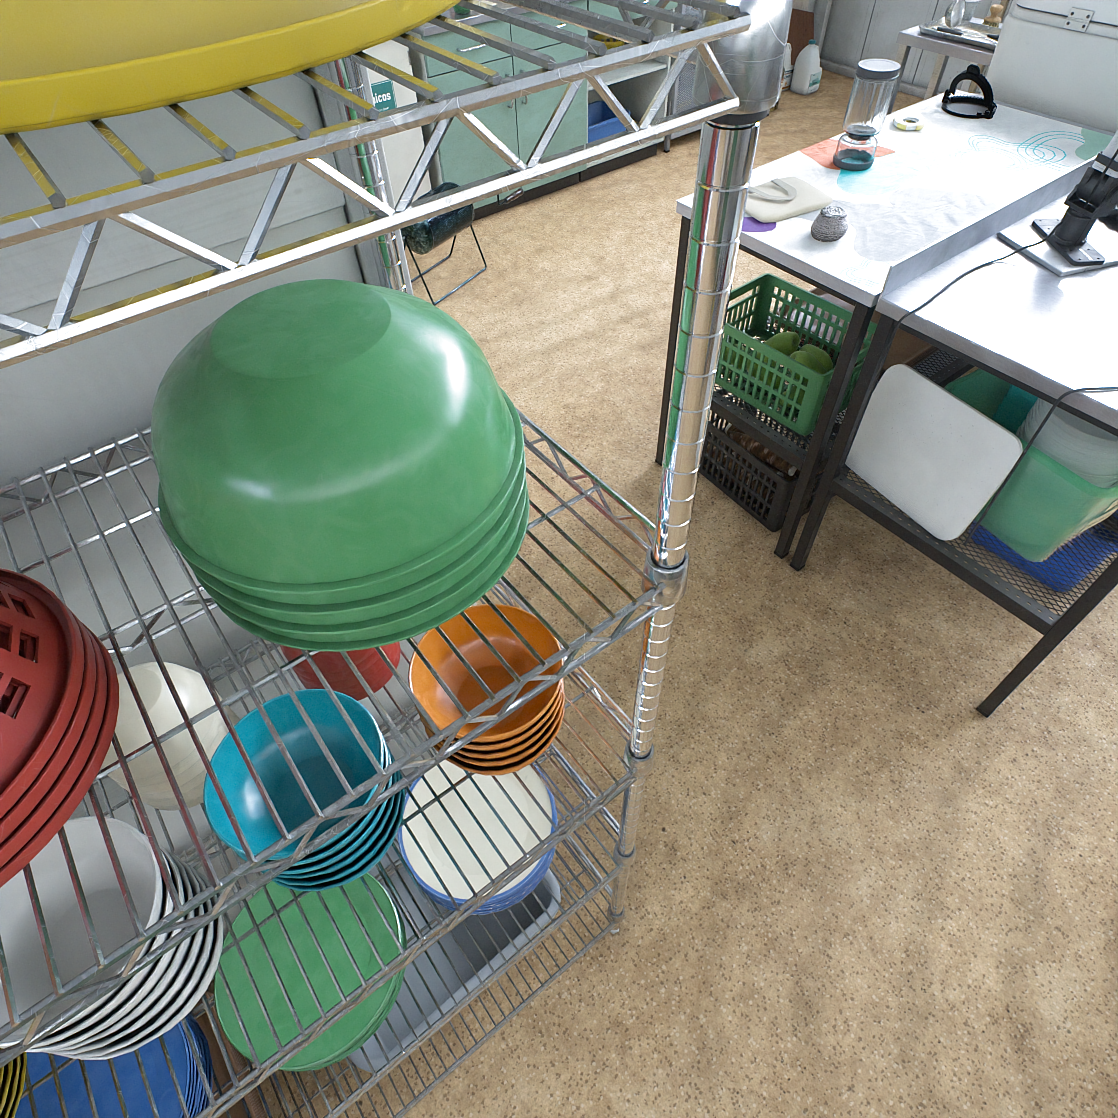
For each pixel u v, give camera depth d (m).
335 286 0.471
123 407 0.658
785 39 0.277
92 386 0.630
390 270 0.693
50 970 0.372
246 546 0.429
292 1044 0.641
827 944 1.489
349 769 0.693
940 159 1.889
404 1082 1.357
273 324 0.443
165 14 0.199
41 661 0.420
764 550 2.190
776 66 0.281
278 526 0.416
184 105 0.548
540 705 0.734
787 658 1.939
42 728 0.407
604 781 1.730
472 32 0.244
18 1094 0.607
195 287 0.198
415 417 0.424
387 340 0.433
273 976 0.947
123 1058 0.876
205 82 0.201
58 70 0.194
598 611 2.058
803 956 1.476
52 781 0.405
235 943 0.693
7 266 0.538
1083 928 1.495
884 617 2.018
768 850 1.615
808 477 1.898
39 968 0.568
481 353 0.497
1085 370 1.283
